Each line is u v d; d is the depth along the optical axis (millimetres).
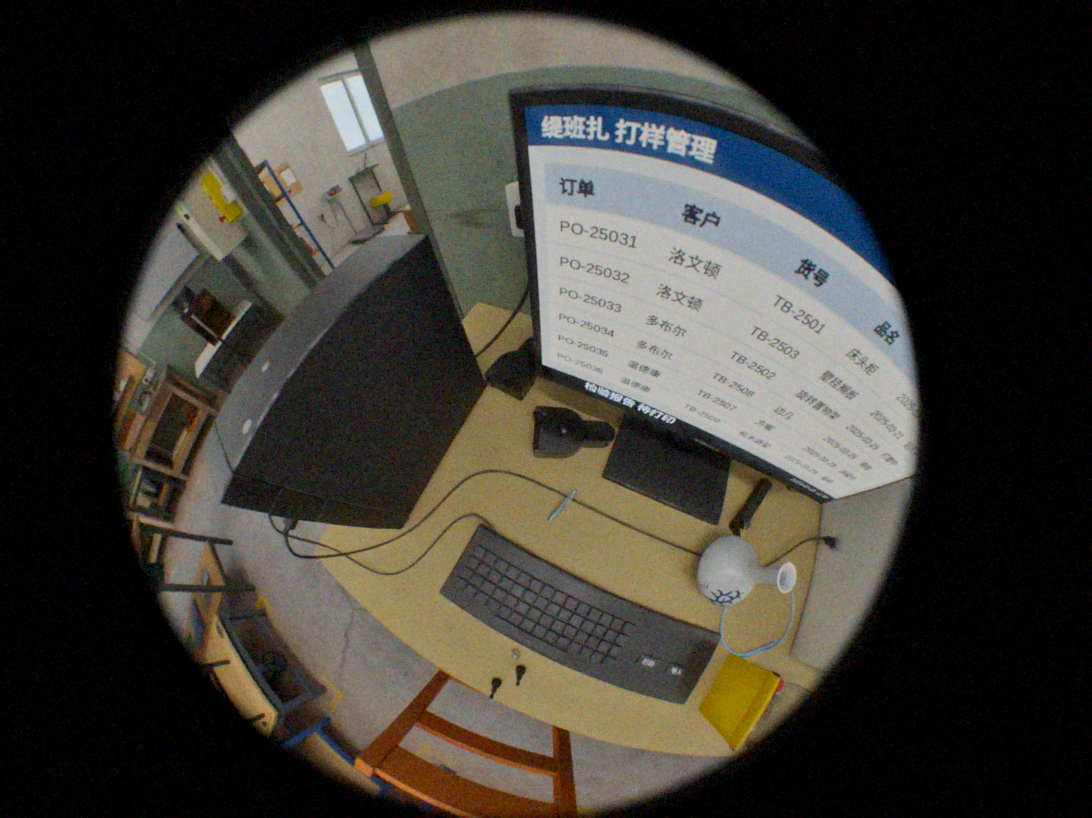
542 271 188
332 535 376
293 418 155
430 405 327
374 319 195
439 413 354
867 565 120
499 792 146
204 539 858
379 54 106
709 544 303
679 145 67
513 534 356
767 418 176
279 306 1765
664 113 56
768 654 190
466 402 416
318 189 1983
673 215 102
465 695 715
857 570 135
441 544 358
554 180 116
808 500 286
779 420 167
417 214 400
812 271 70
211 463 119
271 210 612
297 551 1057
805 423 147
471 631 296
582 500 365
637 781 368
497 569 320
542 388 456
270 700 403
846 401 101
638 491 348
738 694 143
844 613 120
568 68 116
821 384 112
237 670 421
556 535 348
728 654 215
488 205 338
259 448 132
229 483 111
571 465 391
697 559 298
